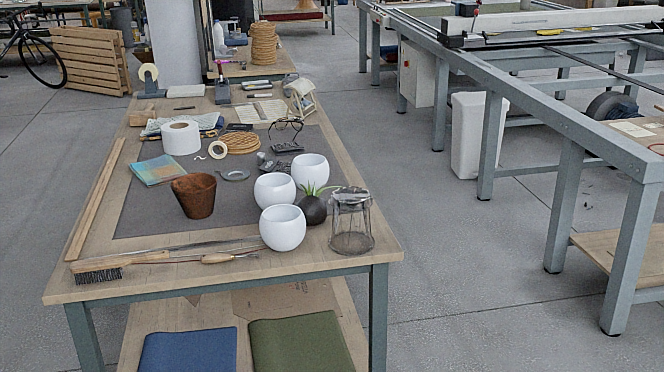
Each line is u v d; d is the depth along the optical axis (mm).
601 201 3848
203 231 1796
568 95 6044
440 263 3213
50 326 2788
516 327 2707
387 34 9288
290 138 2522
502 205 3827
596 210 3736
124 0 8980
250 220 1851
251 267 1606
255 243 1723
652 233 3011
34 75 6729
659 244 2907
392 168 4420
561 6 5742
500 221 3631
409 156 4630
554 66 4708
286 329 2260
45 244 3496
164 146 2382
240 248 1694
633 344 2584
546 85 3614
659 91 3355
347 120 5469
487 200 3889
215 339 2217
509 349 2573
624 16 4287
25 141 5140
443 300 2907
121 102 6168
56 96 6433
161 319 2348
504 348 2579
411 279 3079
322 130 2611
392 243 1706
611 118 4450
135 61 7925
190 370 2068
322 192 2026
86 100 6265
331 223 1824
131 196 2030
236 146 2349
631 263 2457
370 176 4295
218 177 2162
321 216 1785
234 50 4444
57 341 2688
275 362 2084
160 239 1757
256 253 1637
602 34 4164
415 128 5226
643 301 2593
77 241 1743
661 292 2590
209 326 2301
